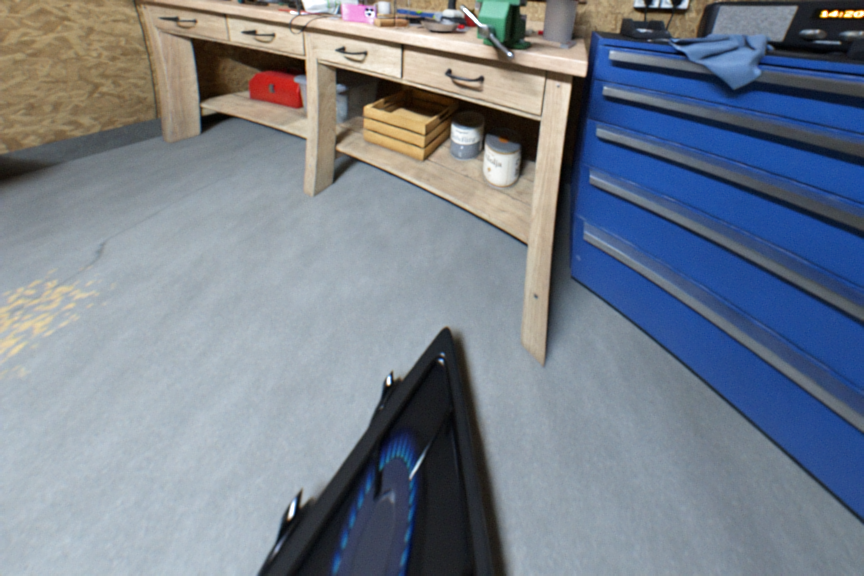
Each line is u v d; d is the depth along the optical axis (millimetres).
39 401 709
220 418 634
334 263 830
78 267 927
